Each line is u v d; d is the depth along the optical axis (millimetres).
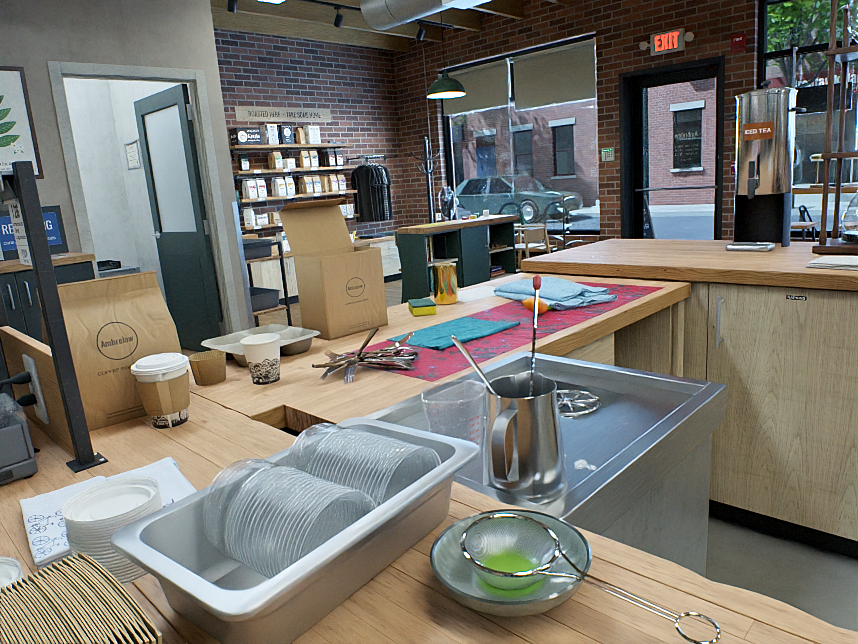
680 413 898
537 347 1357
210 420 1058
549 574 409
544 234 6125
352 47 7650
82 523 523
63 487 837
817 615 1645
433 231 4850
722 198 5635
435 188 8125
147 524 444
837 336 1714
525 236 5875
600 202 6513
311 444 571
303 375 1280
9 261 3475
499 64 7068
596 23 6099
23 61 3533
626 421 932
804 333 1774
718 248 2338
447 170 8029
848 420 1739
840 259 1789
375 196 7631
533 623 407
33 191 814
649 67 5833
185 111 4383
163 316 1118
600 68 6178
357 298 1603
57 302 851
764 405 1899
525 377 784
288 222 1614
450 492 537
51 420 983
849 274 1652
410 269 5023
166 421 1030
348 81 7664
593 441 872
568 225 6612
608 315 1603
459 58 7382
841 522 1808
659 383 1057
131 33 3955
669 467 853
